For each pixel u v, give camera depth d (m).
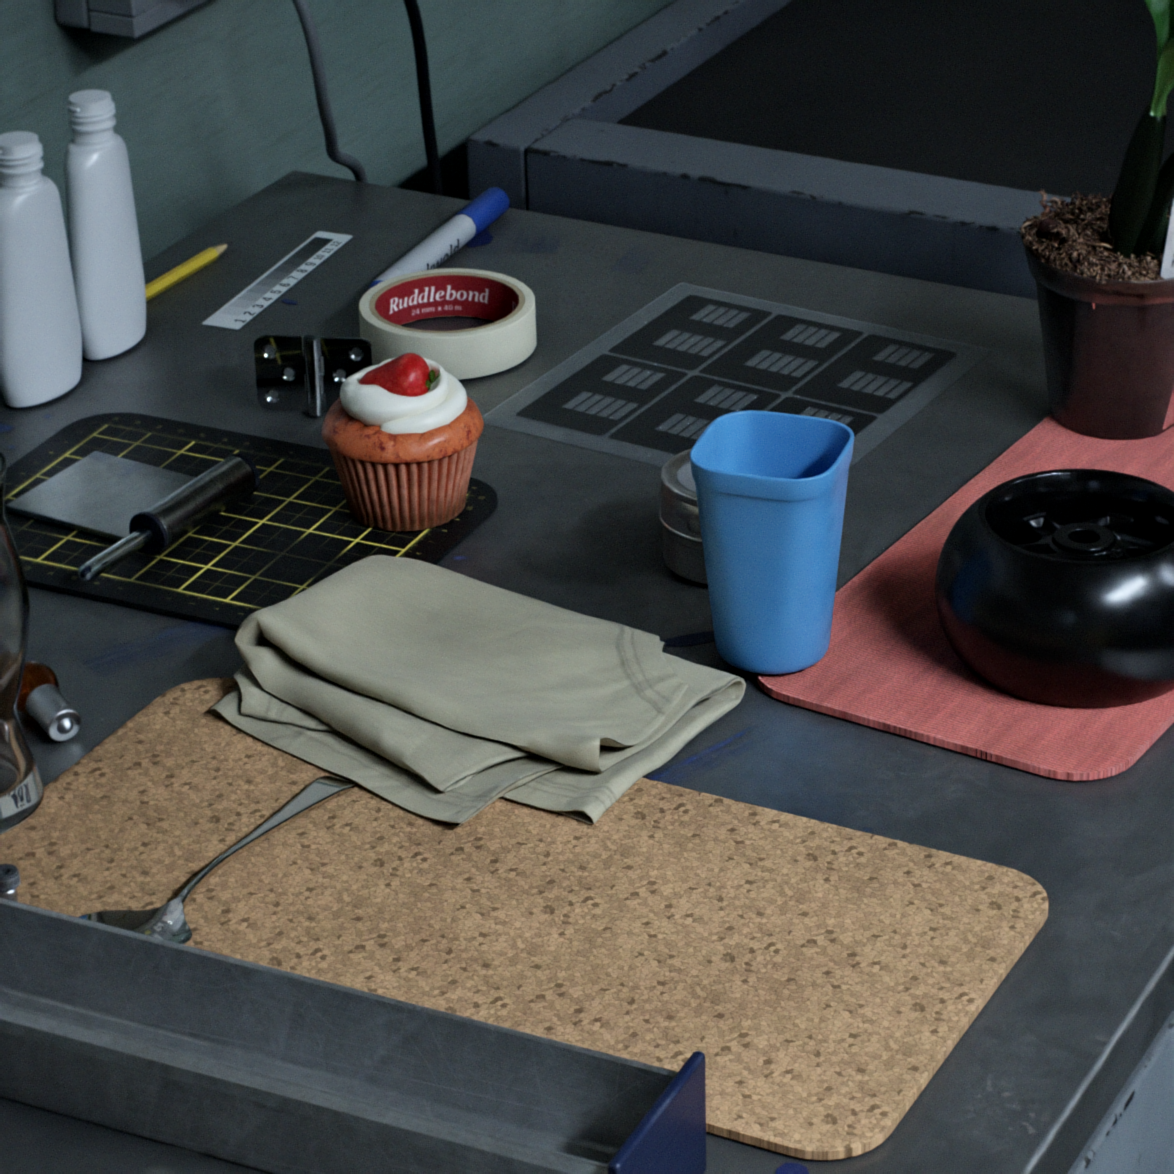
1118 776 1.447
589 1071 1.211
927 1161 1.220
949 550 1.504
